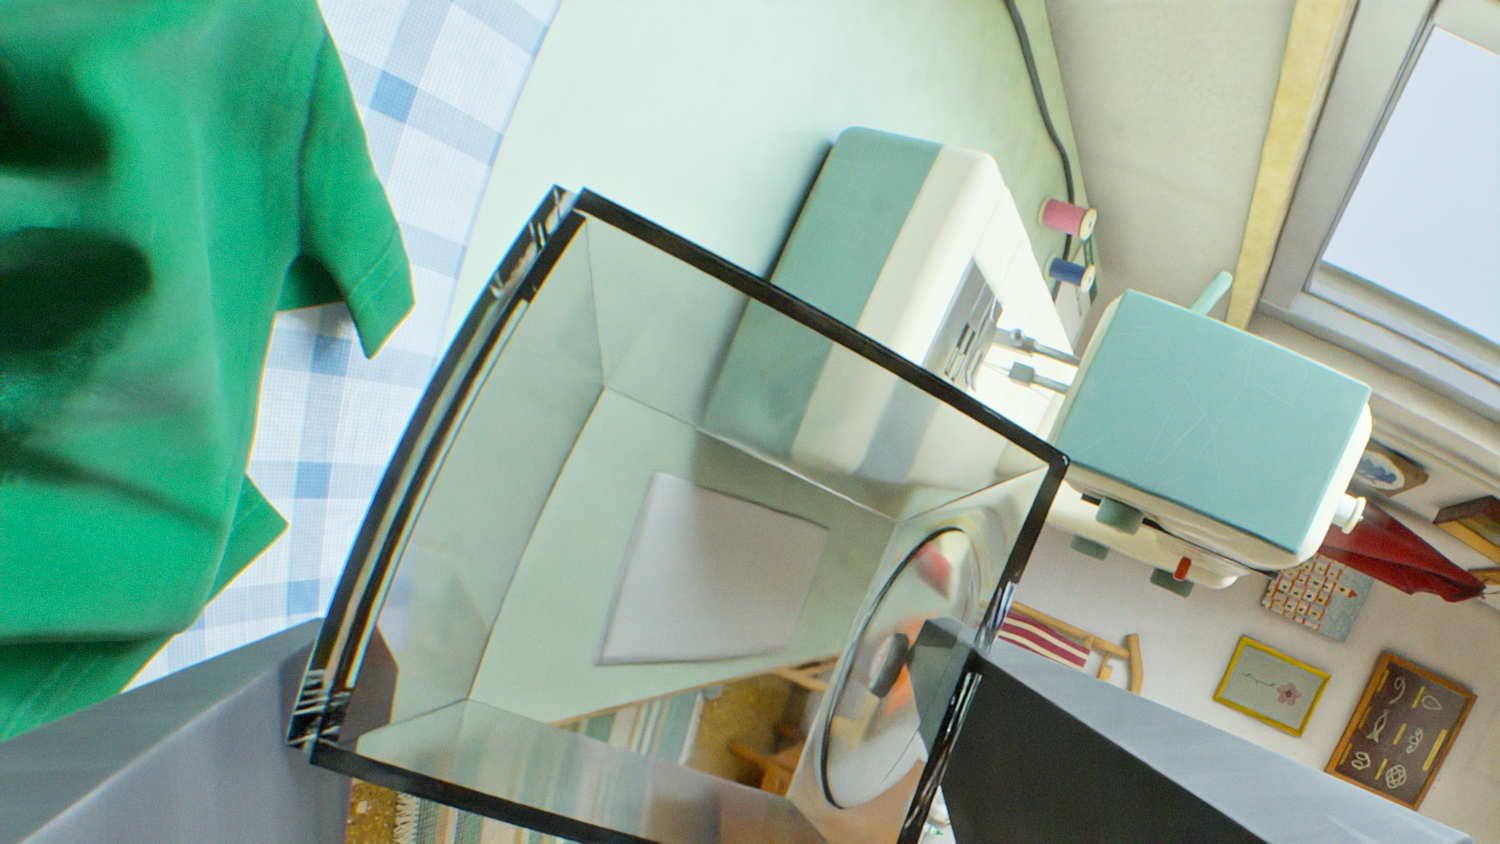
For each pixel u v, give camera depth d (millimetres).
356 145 95
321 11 71
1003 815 99
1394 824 68
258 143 78
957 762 111
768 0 181
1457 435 893
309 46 73
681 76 173
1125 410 284
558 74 136
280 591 136
